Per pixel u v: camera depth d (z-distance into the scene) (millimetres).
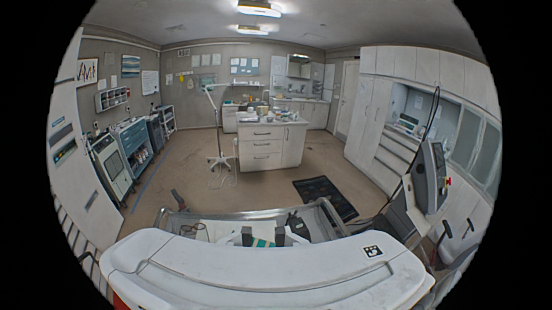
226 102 3363
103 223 493
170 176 1817
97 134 723
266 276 52
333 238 522
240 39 2986
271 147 2006
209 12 1412
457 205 479
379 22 1126
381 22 1099
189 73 3007
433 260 316
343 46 2807
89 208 360
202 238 478
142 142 1684
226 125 3394
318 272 53
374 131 1925
